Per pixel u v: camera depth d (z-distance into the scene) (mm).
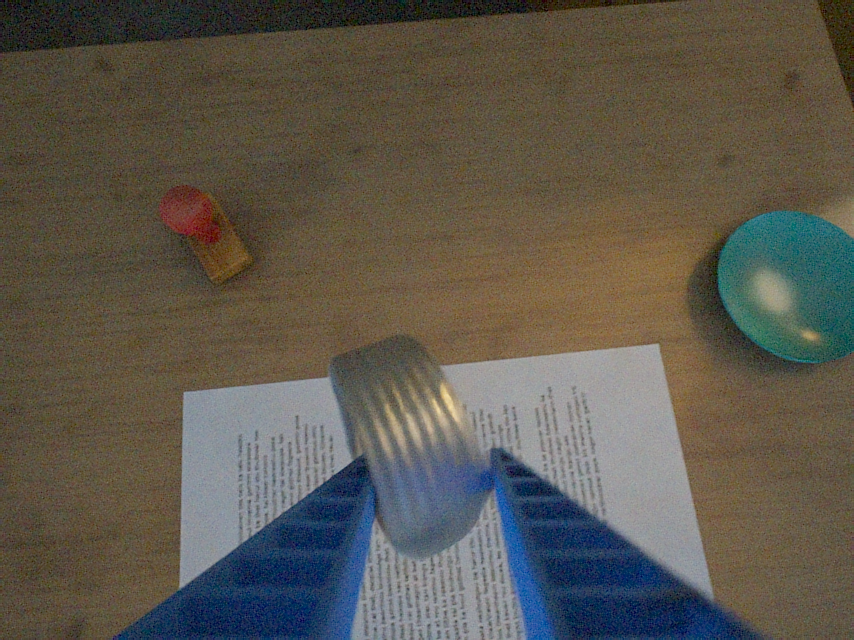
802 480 320
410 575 307
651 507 316
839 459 323
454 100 391
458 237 362
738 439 326
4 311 351
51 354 343
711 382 335
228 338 345
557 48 402
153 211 369
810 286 348
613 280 354
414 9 1519
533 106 389
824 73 395
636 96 391
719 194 369
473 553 310
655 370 337
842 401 332
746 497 317
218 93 394
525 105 389
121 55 403
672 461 323
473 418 330
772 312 344
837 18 618
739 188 370
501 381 336
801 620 300
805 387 334
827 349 329
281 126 386
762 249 354
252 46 405
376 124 386
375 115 388
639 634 83
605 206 368
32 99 394
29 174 377
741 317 335
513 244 361
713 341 342
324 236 363
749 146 379
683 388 335
